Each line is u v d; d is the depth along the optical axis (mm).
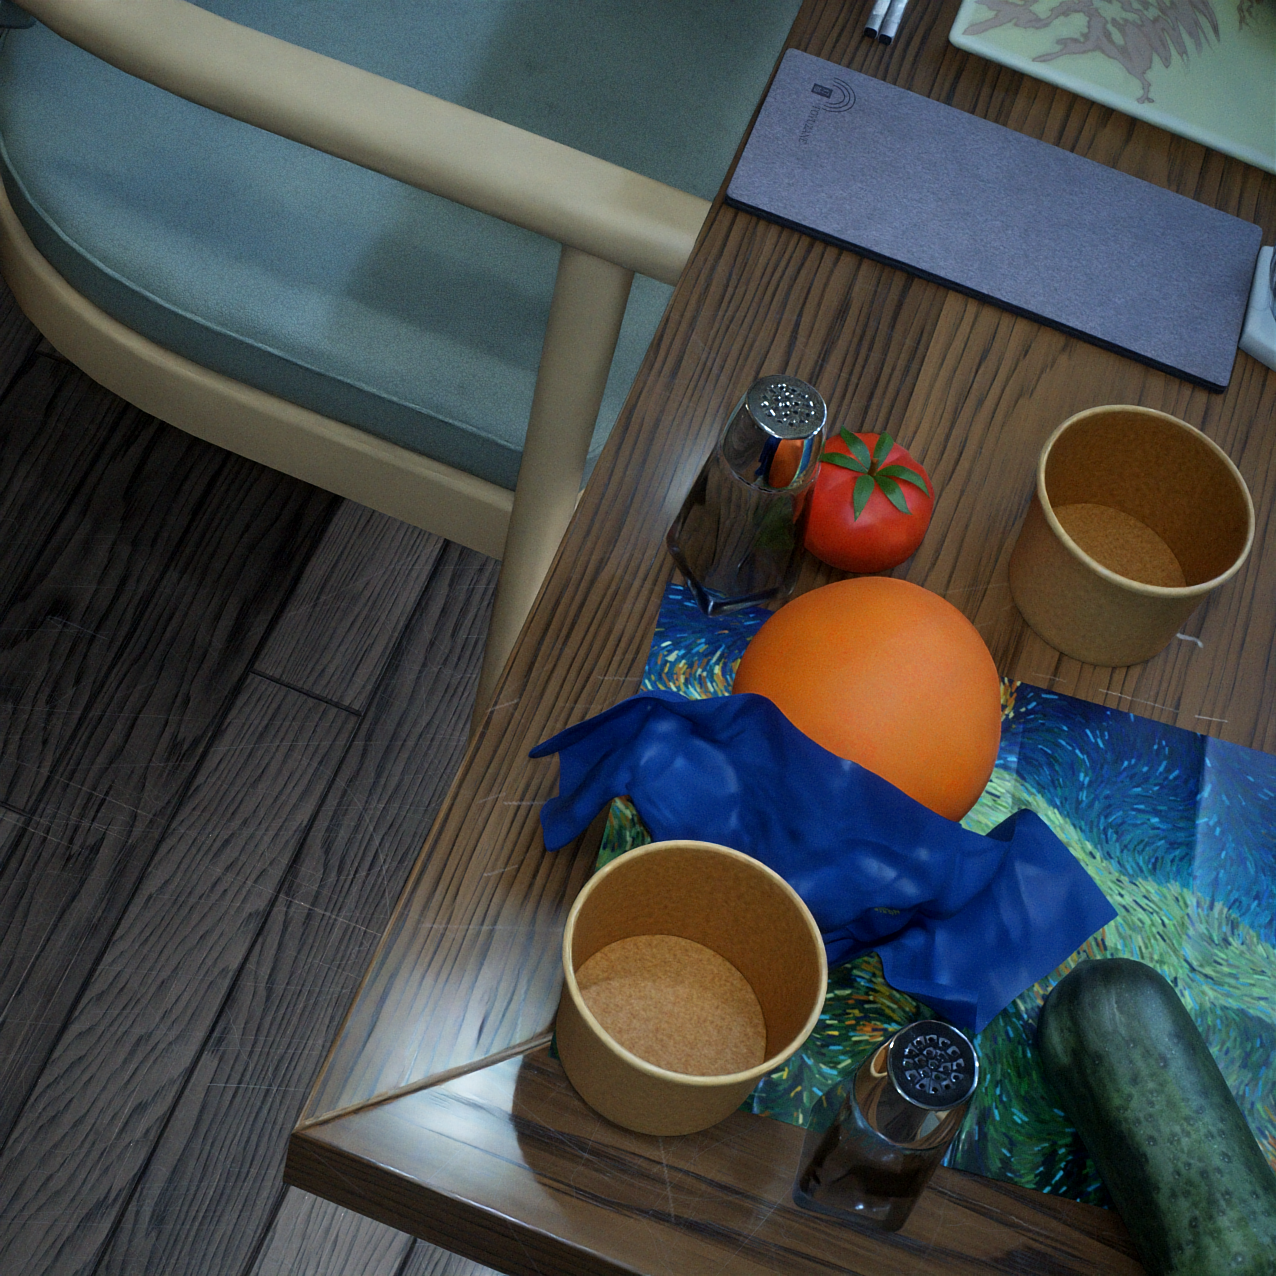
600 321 1301
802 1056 920
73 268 1528
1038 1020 935
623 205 1241
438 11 1616
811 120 1155
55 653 1876
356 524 1957
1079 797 987
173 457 1975
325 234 1510
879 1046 820
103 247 1502
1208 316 1117
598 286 1277
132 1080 1710
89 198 1513
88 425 1983
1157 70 1189
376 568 1938
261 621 1905
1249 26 1214
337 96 1262
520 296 1499
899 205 1133
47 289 1559
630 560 1026
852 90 1168
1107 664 1018
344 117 1259
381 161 1264
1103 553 1039
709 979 923
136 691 1865
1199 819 986
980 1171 902
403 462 1511
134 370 1551
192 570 1923
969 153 1154
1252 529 981
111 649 1882
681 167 1567
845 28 1199
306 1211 1673
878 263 1122
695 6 1642
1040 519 990
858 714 881
